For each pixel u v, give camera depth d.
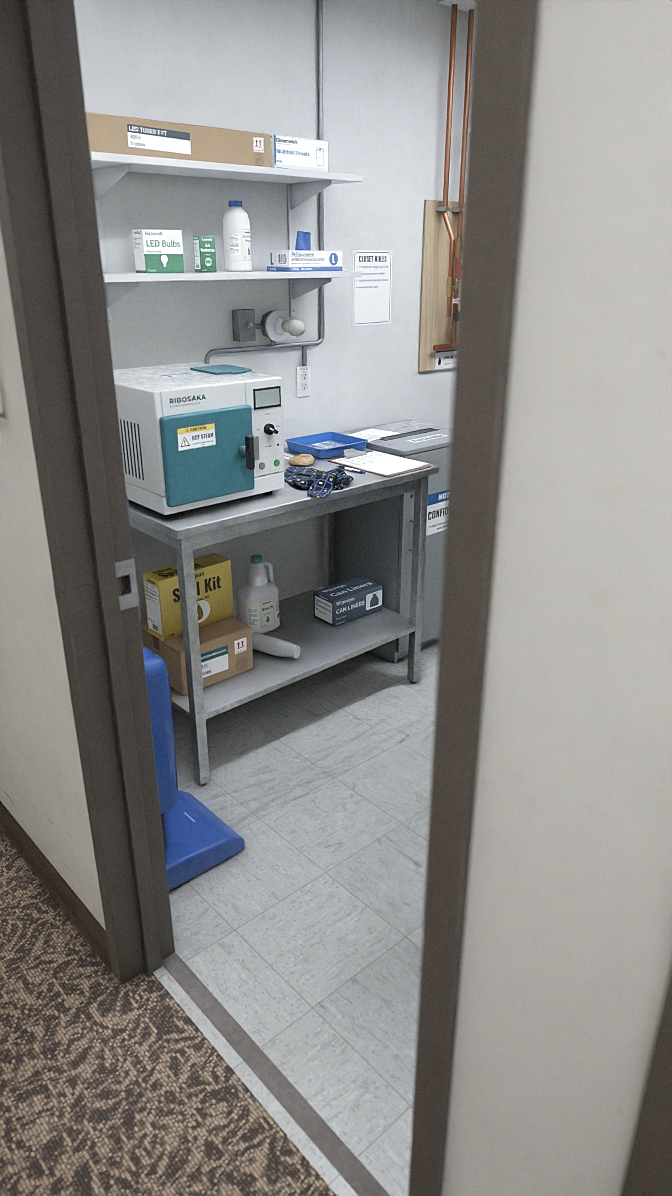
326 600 3.041
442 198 3.305
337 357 3.174
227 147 2.400
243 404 2.301
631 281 0.550
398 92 2.998
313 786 2.561
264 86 2.627
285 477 2.663
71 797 1.811
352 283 3.116
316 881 2.174
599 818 0.694
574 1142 0.831
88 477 1.421
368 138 2.967
